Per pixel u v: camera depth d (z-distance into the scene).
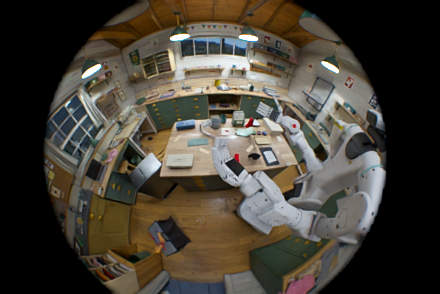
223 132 0.925
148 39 0.689
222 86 1.676
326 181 0.203
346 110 0.477
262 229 0.782
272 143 0.852
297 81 1.430
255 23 0.590
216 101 2.197
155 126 2.103
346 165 0.116
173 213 1.198
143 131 2.065
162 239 0.583
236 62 1.475
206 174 0.673
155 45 0.874
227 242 0.968
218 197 1.370
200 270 0.684
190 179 0.859
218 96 2.248
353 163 0.085
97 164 0.717
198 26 0.713
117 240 0.541
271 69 1.508
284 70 1.382
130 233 0.864
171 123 2.120
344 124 0.150
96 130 0.876
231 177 0.237
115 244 0.466
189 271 0.658
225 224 1.130
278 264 0.364
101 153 0.888
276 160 0.729
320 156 1.134
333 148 0.240
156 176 0.898
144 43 0.732
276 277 0.230
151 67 1.288
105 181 0.690
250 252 0.831
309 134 1.164
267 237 0.953
